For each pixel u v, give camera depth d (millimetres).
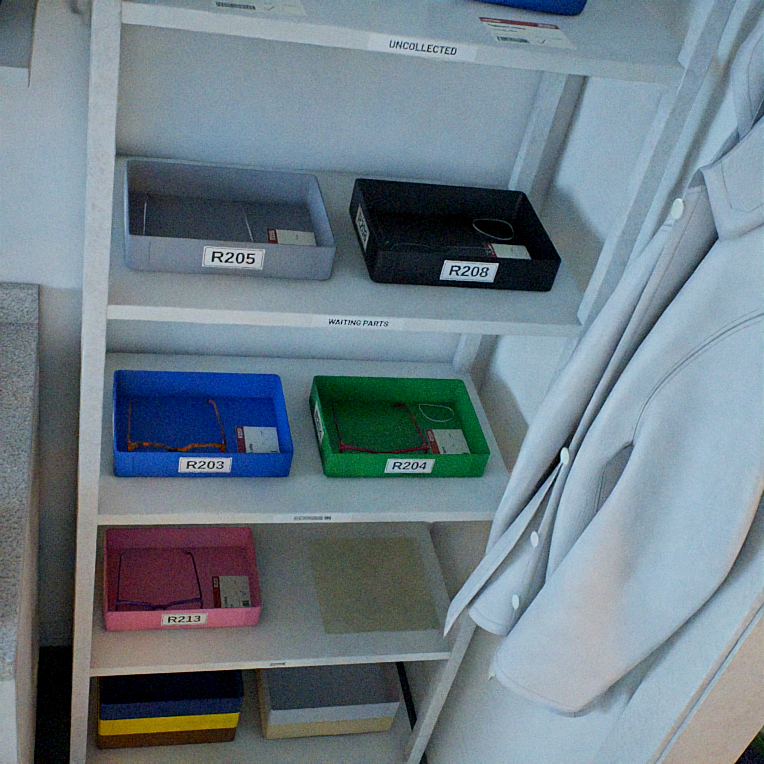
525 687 1255
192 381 1566
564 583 1159
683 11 1241
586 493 1140
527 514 1237
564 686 1237
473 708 1826
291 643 1700
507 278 1335
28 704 1543
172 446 1494
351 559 1858
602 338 1040
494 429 1767
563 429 1135
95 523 1389
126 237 1222
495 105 1483
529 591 1269
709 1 1074
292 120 1439
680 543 1122
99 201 1082
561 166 1546
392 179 1514
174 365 1635
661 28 1197
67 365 1638
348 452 1556
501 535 1355
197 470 1452
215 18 983
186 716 1839
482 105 1479
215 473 1463
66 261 1516
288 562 1825
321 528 1900
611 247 1258
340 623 1748
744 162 909
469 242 1412
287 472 1491
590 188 1456
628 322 1036
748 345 995
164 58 1348
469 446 1620
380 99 1444
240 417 1567
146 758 1867
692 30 1103
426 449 1531
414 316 1268
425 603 1816
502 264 1319
